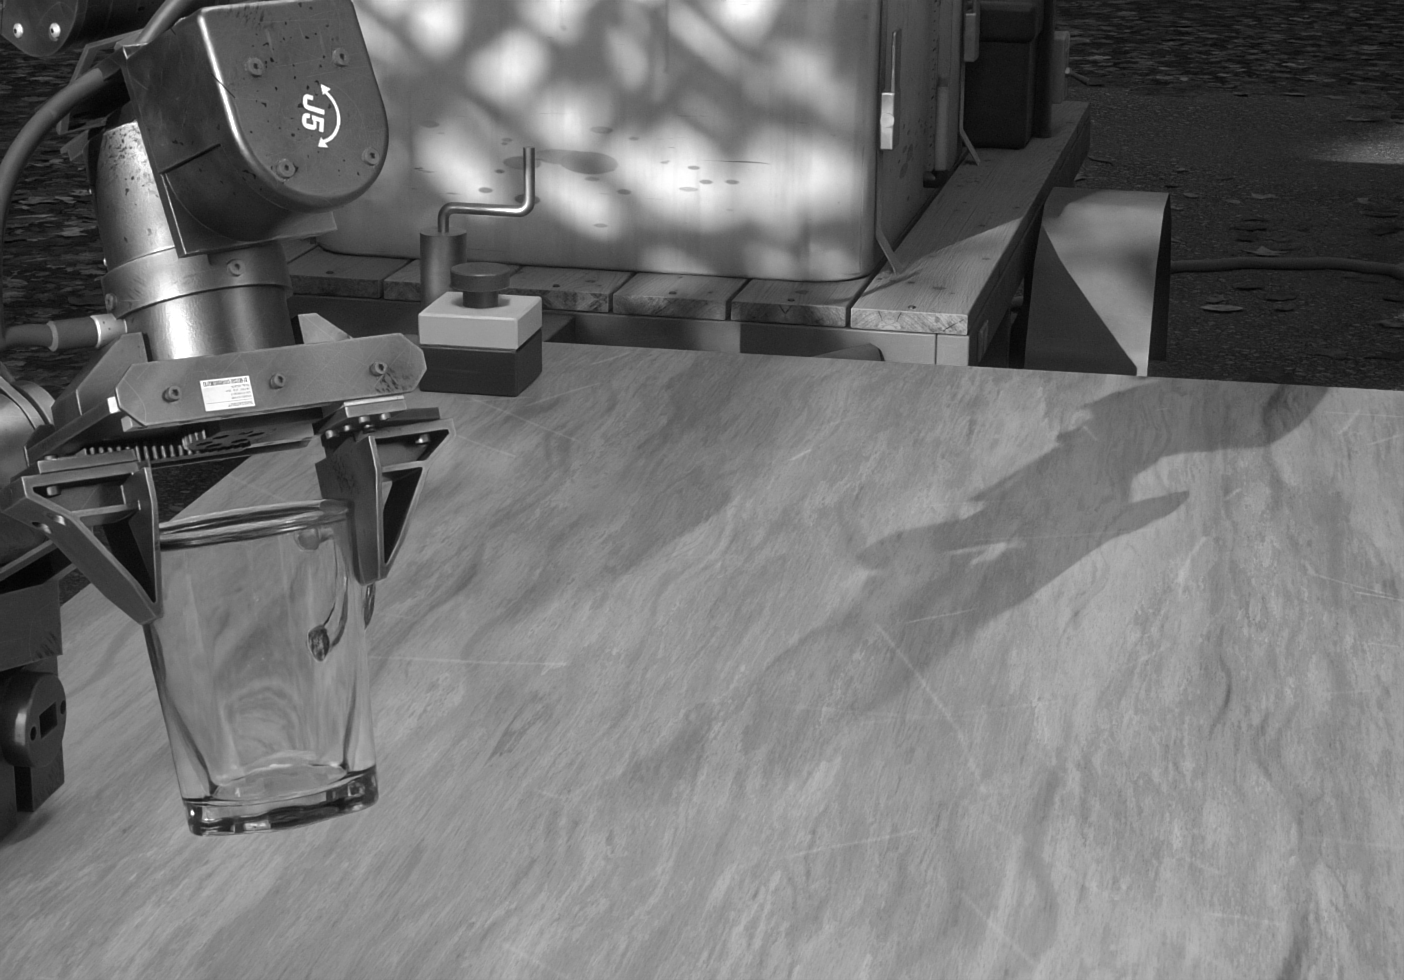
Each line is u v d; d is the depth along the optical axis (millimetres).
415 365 942
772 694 1324
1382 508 1623
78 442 925
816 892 1114
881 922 1088
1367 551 1545
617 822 1178
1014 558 1527
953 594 1467
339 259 3594
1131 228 3952
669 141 3475
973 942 1072
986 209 3961
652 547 1539
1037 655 1379
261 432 953
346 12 910
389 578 1483
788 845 1157
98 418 893
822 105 3422
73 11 926
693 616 1430
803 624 1420
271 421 932
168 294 921
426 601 1448
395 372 937
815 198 3455
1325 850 1158
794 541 1552
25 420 1116
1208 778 1231
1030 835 1169
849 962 1055
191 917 1086
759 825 1177
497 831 1168
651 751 1254
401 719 1288
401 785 1214
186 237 907
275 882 1117
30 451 945
